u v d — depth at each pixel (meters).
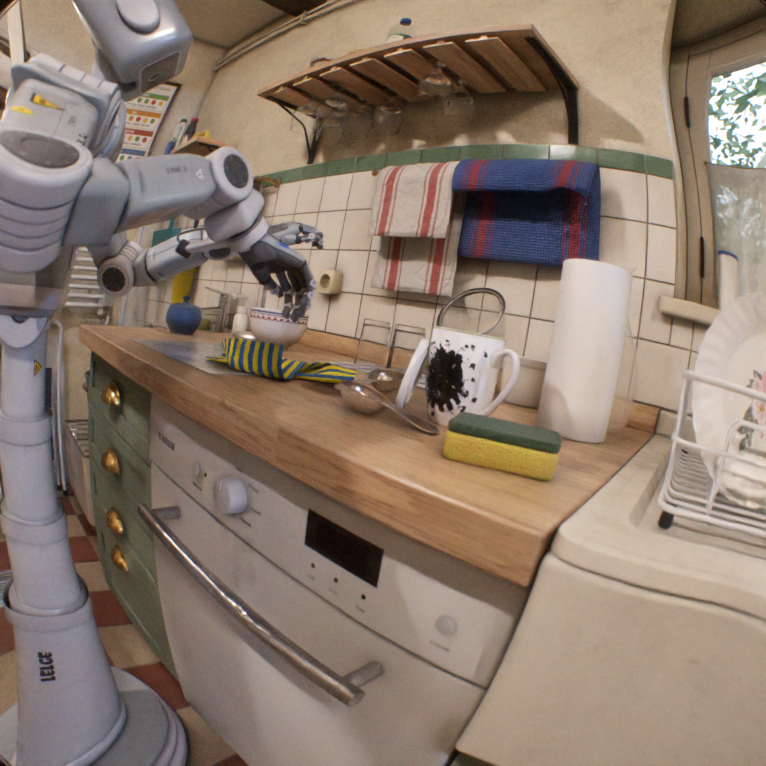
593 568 0.231
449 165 0.901
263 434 0.412
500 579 0.294
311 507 0.408
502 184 0.810
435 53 0.749
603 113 0.751
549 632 0.244
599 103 0.751
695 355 0.678
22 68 0.238
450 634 0.316
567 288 0.556
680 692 0.175
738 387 0.246
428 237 0.991
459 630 0.312
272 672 0.474
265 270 0.464
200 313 1.049
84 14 0.339
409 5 1.061
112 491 0.854
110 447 0.837
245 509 0.475
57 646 0.446
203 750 0.672
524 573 0.258
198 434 0.537
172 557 0.624
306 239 0.737
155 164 0.277
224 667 0.557
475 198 0.916
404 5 1.074
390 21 1.113
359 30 1.201
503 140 0.914
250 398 0.485
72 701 0.468
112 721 0.535
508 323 0.917
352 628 0.385
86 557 1.318
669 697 0.179
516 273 0.904
